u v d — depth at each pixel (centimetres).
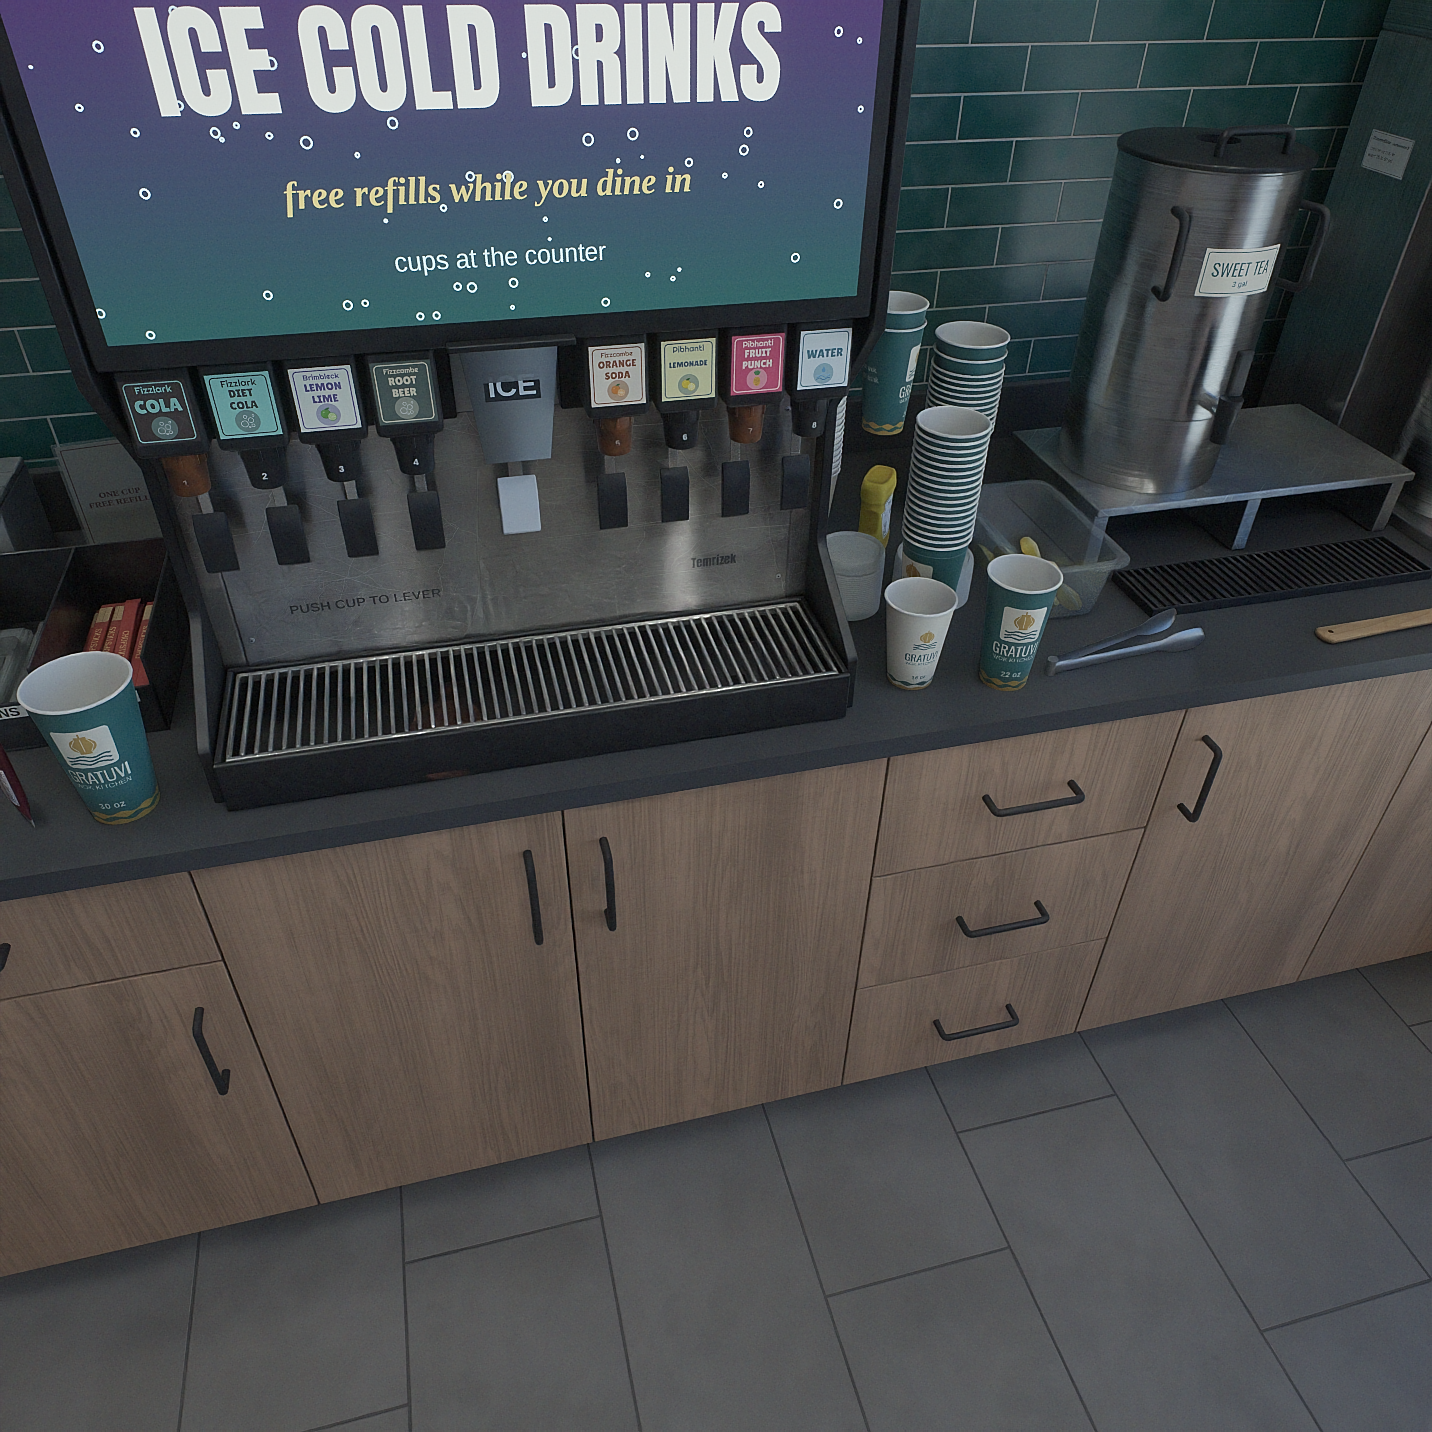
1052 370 203.2
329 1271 169.5
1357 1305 168.4
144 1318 163.6
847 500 185.7
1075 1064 200.9
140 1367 158.4
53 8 82.2
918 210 179.1
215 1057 142.3
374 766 125.0
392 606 134.9
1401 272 174.5
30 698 114.8
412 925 137.2
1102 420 162.9
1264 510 185.7
